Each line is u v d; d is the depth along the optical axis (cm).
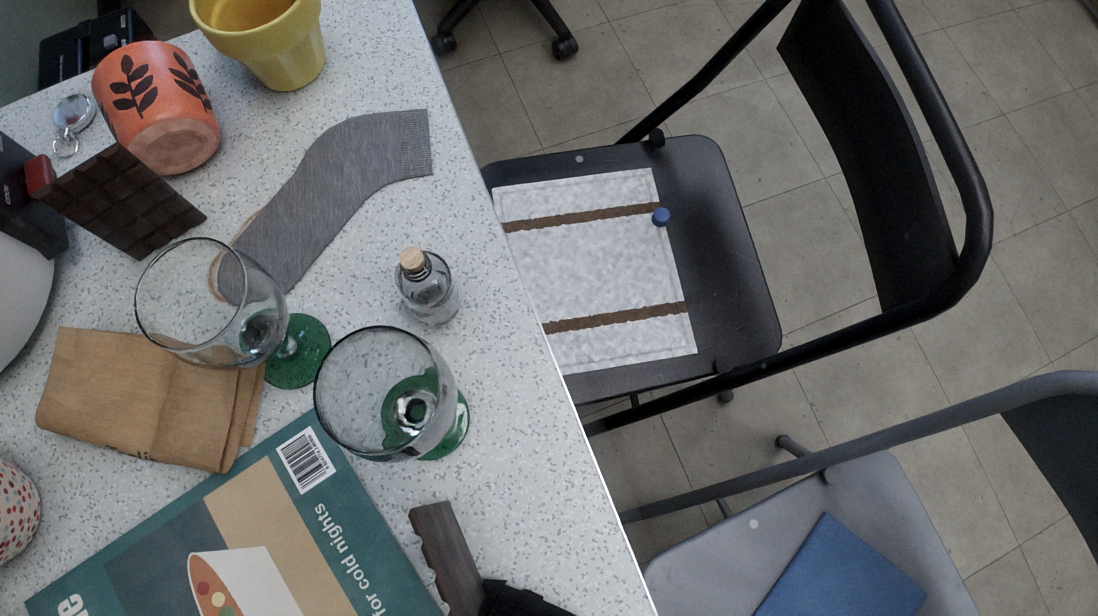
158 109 42.2
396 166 49.2
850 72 57.5
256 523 40.0
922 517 67.6
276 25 42.6
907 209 53.0
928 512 110.5
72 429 40.3
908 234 53.2
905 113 51.9
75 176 36.0
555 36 145.0
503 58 142.7
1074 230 130.5
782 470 71.6
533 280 76.2
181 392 41.2
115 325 44.9
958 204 132.0
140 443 41.3
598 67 142.2
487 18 146.7
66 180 35.7
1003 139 138.2
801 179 133.2
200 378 41.0
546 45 144.1
